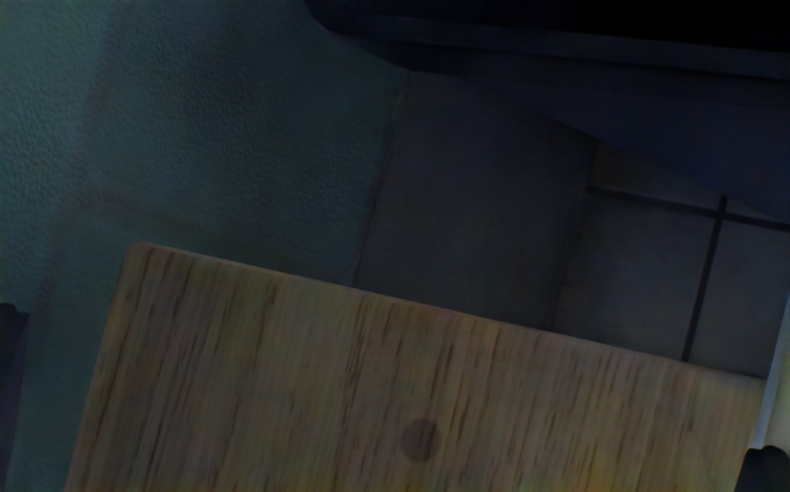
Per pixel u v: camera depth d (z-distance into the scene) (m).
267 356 0.650
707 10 0.951
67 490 0.679
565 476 0.591
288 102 0.857
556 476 0.592
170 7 0.780
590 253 1.094
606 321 1.082
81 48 0.741
